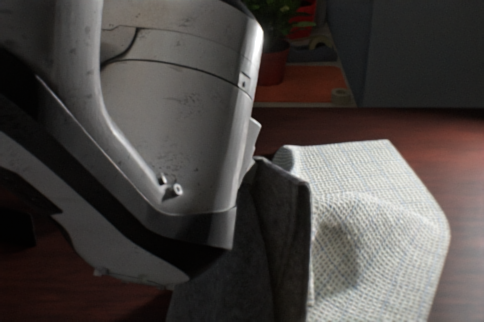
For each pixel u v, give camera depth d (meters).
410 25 2.112
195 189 0.348
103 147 0.263
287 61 1.947
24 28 0.205
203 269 0.367
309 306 0.783
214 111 0.364
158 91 0.358
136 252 0.335
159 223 0.322
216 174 0.361
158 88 0.359
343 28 2.309
